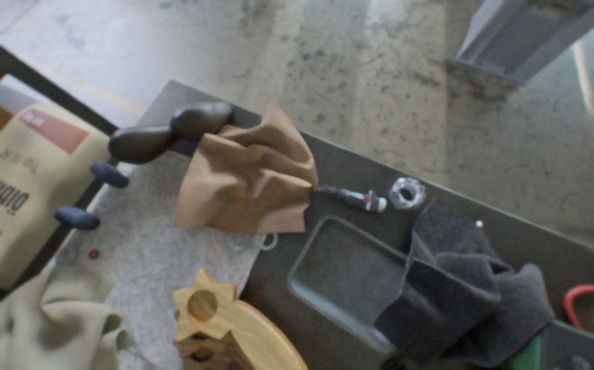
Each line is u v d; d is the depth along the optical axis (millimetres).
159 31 1693
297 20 1692
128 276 373
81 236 395
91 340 321
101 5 1793
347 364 333
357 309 352
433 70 1523
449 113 1421
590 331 338
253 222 392
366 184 415
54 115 703
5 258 586
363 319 348
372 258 374
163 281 370
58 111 712
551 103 1424
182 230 394
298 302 359
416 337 311
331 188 398
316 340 343
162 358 337
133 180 424
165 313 356
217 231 392
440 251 373
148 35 1684
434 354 308
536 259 370
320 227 370
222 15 1727
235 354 320
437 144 1359
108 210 408
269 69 1560
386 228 391
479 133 1374
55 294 343
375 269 369
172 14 1743
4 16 1783
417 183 381
